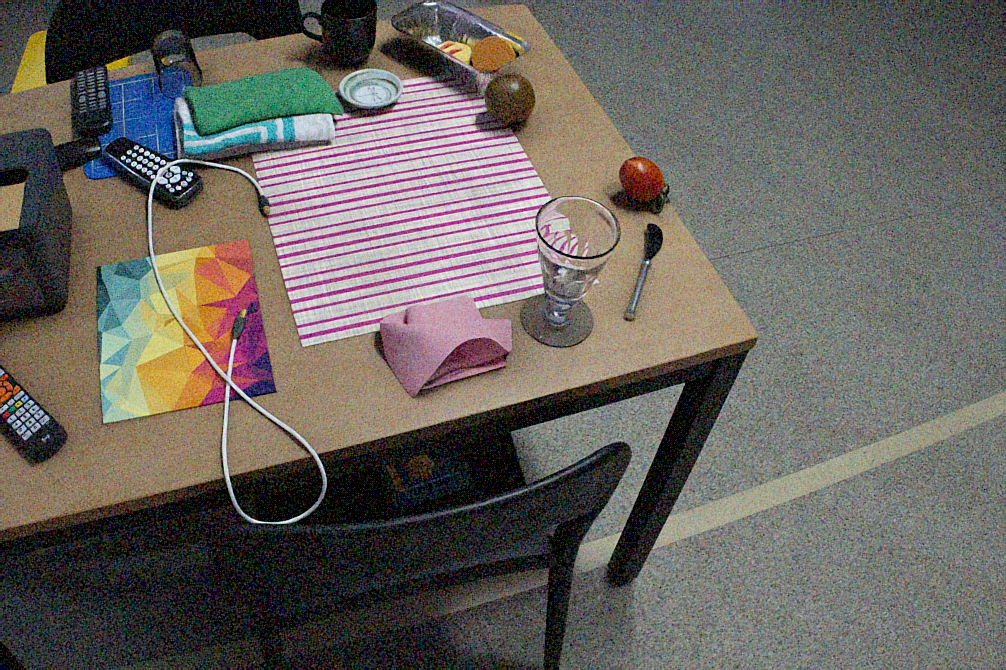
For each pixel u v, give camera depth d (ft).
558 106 4.622
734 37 9.826
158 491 3.037
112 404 3.227
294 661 5.062
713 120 8.744
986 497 6.249
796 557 5.825
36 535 2.999
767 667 5.312
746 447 6.353
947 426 6.635
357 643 5.184
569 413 3.713
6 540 2.903
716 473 6.193
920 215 8.228
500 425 3.583
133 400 3.249
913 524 6.055
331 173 4.129
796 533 5.942
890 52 10.156
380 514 4.114
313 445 3.232
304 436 3.252
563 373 3.551
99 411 3.209
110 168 4.022
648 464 6.189
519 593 5.503
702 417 4.169
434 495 4.078
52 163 3.458
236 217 3.905
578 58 9.167
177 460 3.125
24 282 3.288
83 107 4.178
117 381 3.293
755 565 5.765
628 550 5.232
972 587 5.756
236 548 2.917
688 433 4.245
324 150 4.226
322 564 3.059
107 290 3.564
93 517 2.997
